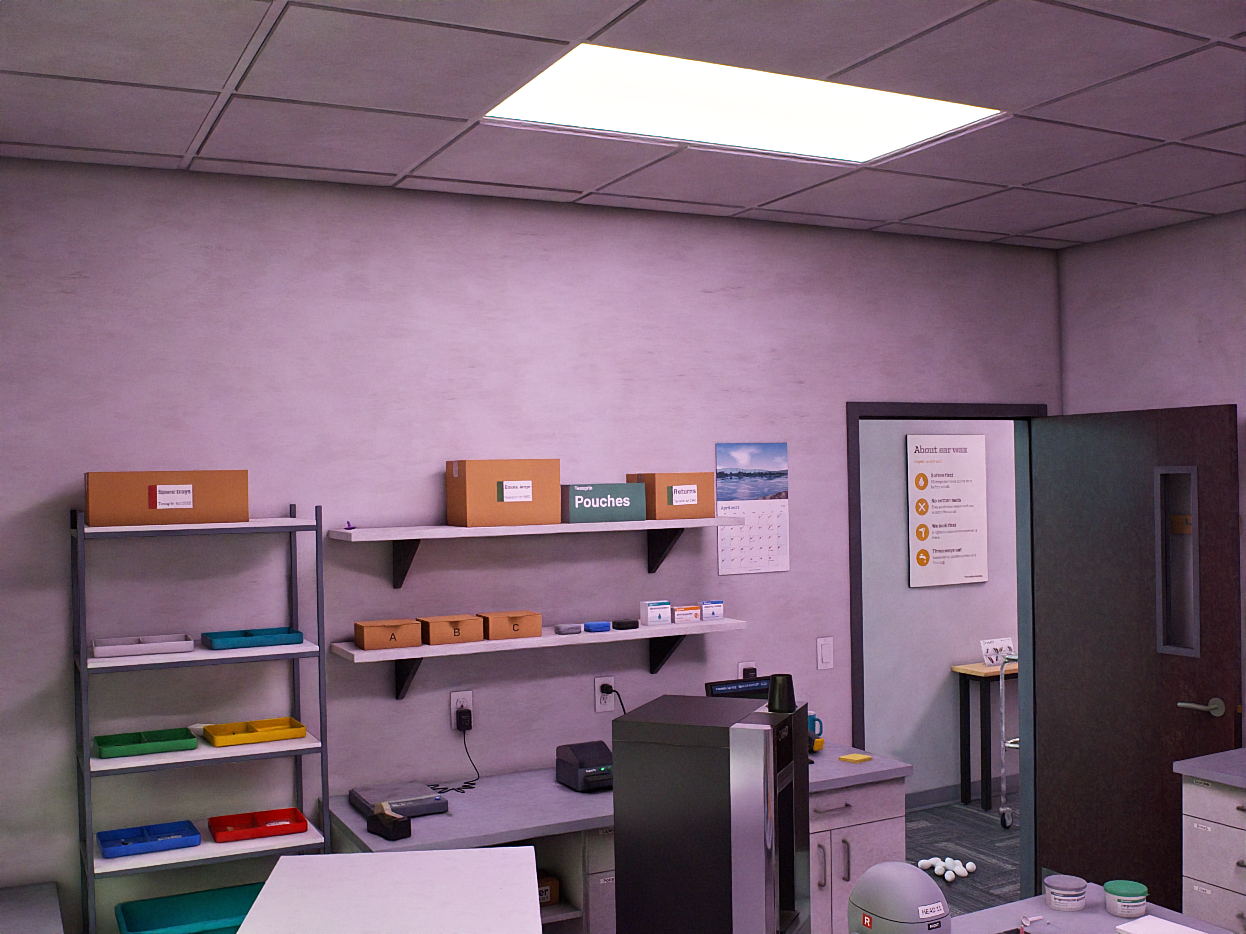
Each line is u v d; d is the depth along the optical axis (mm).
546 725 4005
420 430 3828
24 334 3317
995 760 6900
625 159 3508
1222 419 4181
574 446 4066
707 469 4296
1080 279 4983
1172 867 4375
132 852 3160
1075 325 5012
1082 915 2660
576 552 4064
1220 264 4397
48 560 3337
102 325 3409
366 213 3759
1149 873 4466
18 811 3289
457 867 2884
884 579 6555
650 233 4207
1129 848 4548
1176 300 4570
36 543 3324
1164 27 2500
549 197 3967
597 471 4103
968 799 6702
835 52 2629
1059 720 4857
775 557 4413
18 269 3312
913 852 5894
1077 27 2484
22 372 3314
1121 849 4582
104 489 3119
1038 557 4950
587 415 4089
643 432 4184
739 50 2609
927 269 4761
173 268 3499
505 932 2461
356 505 3732
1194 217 4425
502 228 3961
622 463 4146
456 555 3875
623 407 4150
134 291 3449
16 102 2819
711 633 4294
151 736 3346
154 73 2655
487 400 3930
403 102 2925
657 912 2982
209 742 3330
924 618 6677
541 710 3998
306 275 3673
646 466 4187
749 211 4245
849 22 2451
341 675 3703
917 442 6656
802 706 3155
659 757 2980
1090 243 4933
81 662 3047
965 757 6695
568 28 2457
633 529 3851
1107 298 4862
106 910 3386
